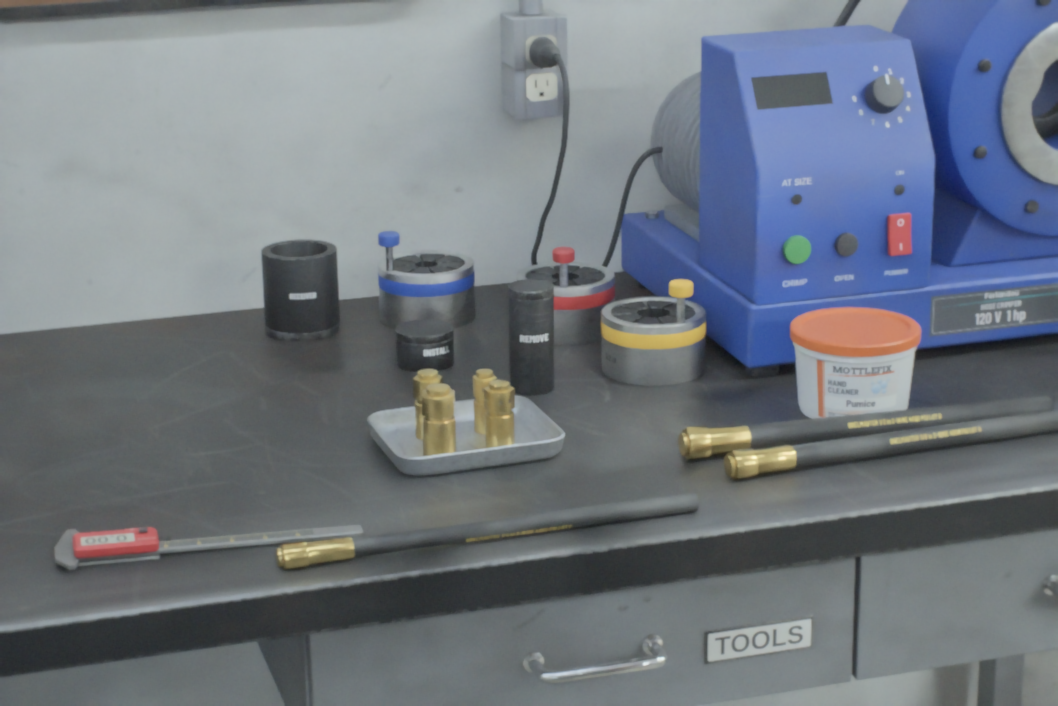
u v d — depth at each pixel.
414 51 2.317
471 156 2.369
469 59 2.337
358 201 2.347
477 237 2.398
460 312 2.263
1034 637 1.913
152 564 1.705
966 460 1.890
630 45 2.385
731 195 2.094
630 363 2.083
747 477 1.856
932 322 2.129
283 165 2.311
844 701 2.714
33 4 2.165
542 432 1.950
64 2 2.173
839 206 2.064
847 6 2.333
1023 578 1.892
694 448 1.887
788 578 1.823
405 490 1.843
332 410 2.032
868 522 1.790
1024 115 2.121
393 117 2.331
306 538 1.742
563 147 2.244
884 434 1.895
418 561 1.704
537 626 1.768
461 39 2.328
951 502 1.808
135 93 2.245
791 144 2.045
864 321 2.010
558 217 2.418
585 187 2.417
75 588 1.665
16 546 1.742
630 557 1.735
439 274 2.240
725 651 1.823
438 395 1.876
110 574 1.688
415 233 2.376
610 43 2.378
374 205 2.353
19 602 1.642
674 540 1.743
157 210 2.286
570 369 2.133
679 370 2.084
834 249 2.076
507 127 2.371
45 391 2.094
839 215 2.067
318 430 1.983
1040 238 2.196
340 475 1.877
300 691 1.766
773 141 2.041
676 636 1.808
